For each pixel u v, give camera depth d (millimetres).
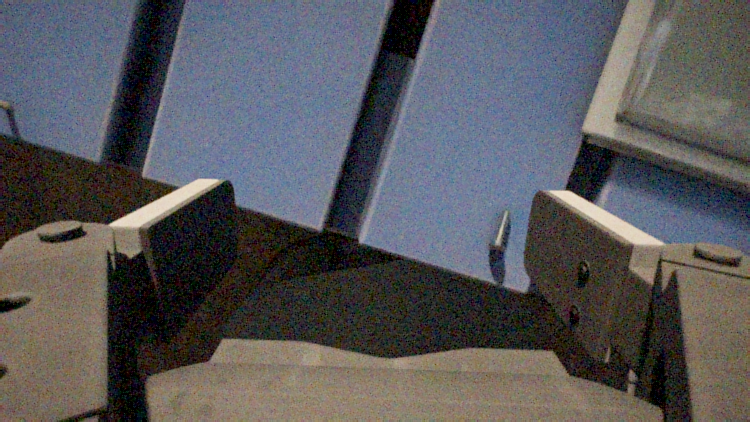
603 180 285
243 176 270
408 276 560
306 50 262
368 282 559
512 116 272
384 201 276
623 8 266
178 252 72
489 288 567
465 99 269
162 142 266
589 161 300
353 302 562
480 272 284
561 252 82
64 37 255
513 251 283
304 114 267
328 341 568
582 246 73
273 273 661
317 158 270
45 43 256
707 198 283
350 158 293
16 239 53
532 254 97
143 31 267
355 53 263
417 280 561
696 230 286
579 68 269
